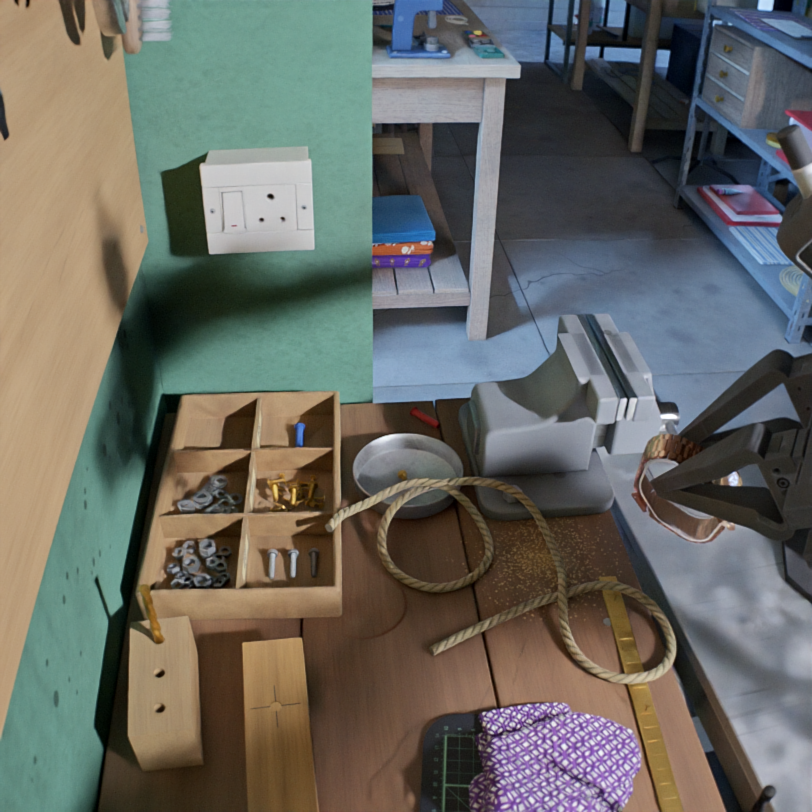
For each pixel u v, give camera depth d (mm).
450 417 901
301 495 782
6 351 410
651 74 3842
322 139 762
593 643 665
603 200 3557
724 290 2946
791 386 391
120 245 666
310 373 914
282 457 806
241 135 750
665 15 3685
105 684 601
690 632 748
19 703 428
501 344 2611
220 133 747
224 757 573
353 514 780
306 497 787
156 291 834
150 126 734
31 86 446
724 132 4053
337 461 787
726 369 2536
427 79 2134
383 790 558
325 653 652
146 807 537
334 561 687
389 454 840
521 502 777
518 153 3986
